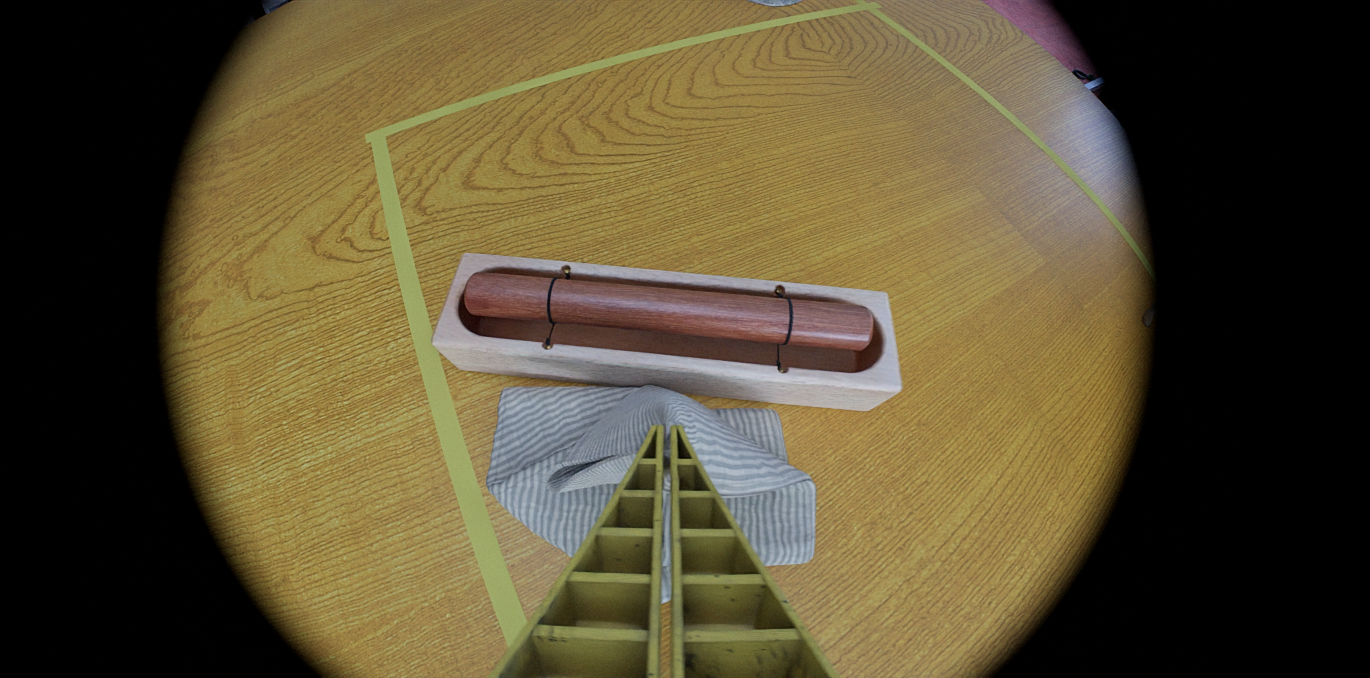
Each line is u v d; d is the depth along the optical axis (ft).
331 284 1.002
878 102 1.358
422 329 0.949
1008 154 1.268
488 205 1.121
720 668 0.283
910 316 0.984
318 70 1.441
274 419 0.841
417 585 0.711
